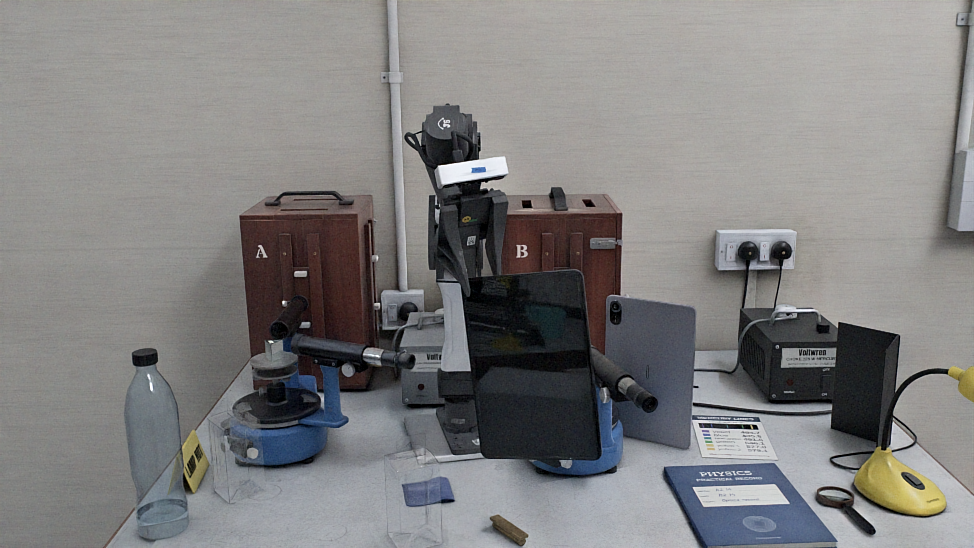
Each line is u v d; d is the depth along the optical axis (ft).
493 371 4.018
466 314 4.034
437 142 3.909
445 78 6.706
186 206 6.957
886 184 6.881
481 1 6.570
